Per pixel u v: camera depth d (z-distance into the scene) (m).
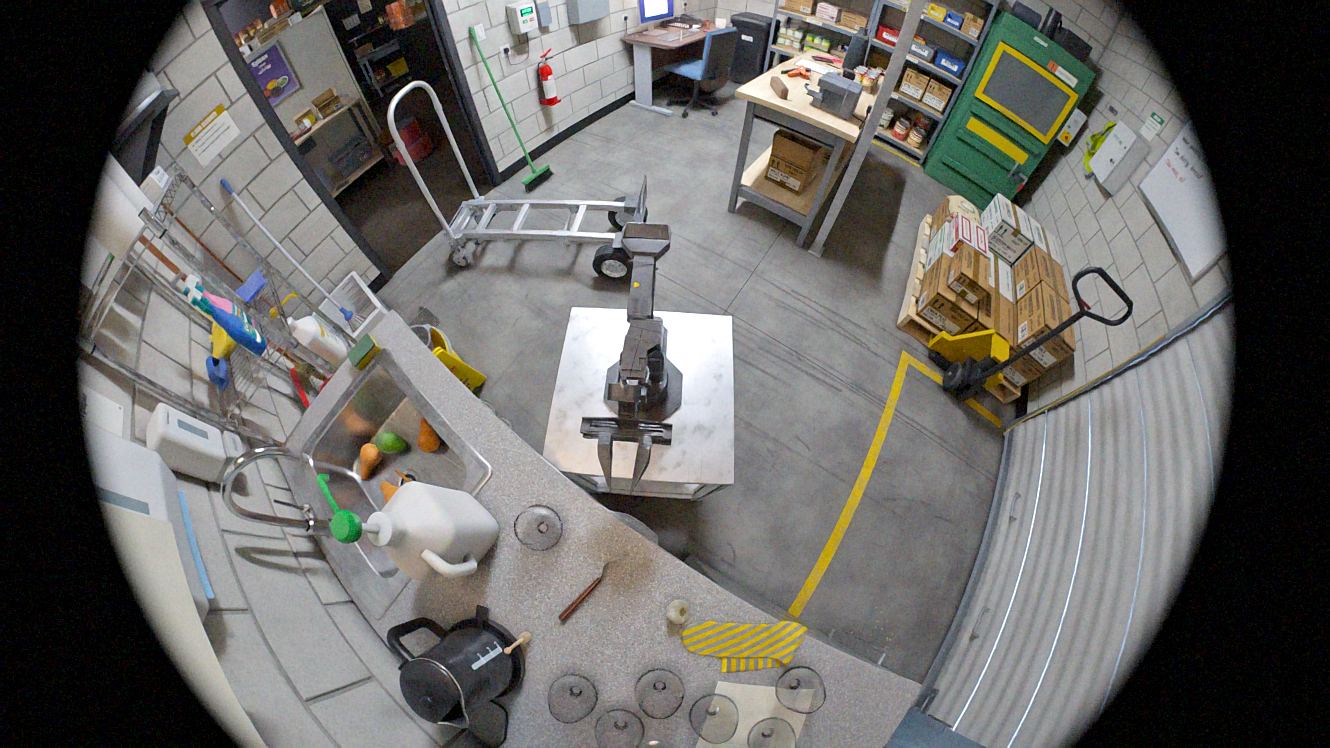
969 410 1.652
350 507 0.686
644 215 2.119
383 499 0.801
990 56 1.564
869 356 1.836
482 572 0.596
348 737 0.214
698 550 1.396
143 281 0.366
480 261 2.179
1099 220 1.179
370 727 0.266
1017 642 0.682
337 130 2.449
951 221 1.868
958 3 1.671
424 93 3.951
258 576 0.338
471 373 1.565
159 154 0.443
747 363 1.823
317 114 2.152
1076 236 1.433
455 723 0.301
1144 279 0.745
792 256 2.180
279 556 0.433
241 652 0.181
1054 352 1.220
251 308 0.515
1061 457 1.034
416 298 2.048
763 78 1.692
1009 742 0.355
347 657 0.374
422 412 0.758
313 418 0.736
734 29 2.377
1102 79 0.990
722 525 1.447
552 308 1.991
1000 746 0.371
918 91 2.404
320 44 1.724
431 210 2.478
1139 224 0.791
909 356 1.832
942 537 1.330
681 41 2.474
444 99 3.695
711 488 0.925
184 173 0.393
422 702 0.291
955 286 1.552
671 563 0.619
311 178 1.291
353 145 2.604
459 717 0.319
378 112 3.845
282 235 1.286
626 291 2.042
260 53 1.263
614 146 2.793
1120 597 0.356
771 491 1.513
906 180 2.713
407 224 2.416
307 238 1.443
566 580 0.600
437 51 3.850
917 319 1.789
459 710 0.352
